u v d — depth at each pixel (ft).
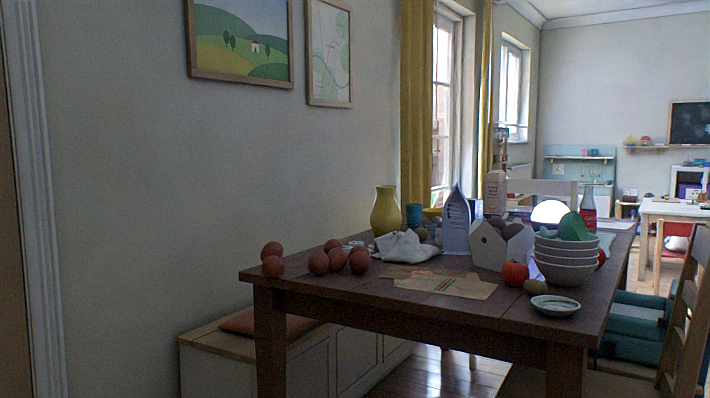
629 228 6.632
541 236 4.140
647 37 18.747
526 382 4.580
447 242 5.231
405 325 4.007
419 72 9.995
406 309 3.762
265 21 6.687
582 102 20.055
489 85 13.537
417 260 4.824
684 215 12.246
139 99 5.214
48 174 4.431
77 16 4.641
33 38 4.279
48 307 4.523
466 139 14.335
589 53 19.750
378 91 9.477
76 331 4.803
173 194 5.639
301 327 5.672
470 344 3.745
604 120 19.734
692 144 18.359
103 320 5.025
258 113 6.728
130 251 5.228
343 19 8.259
